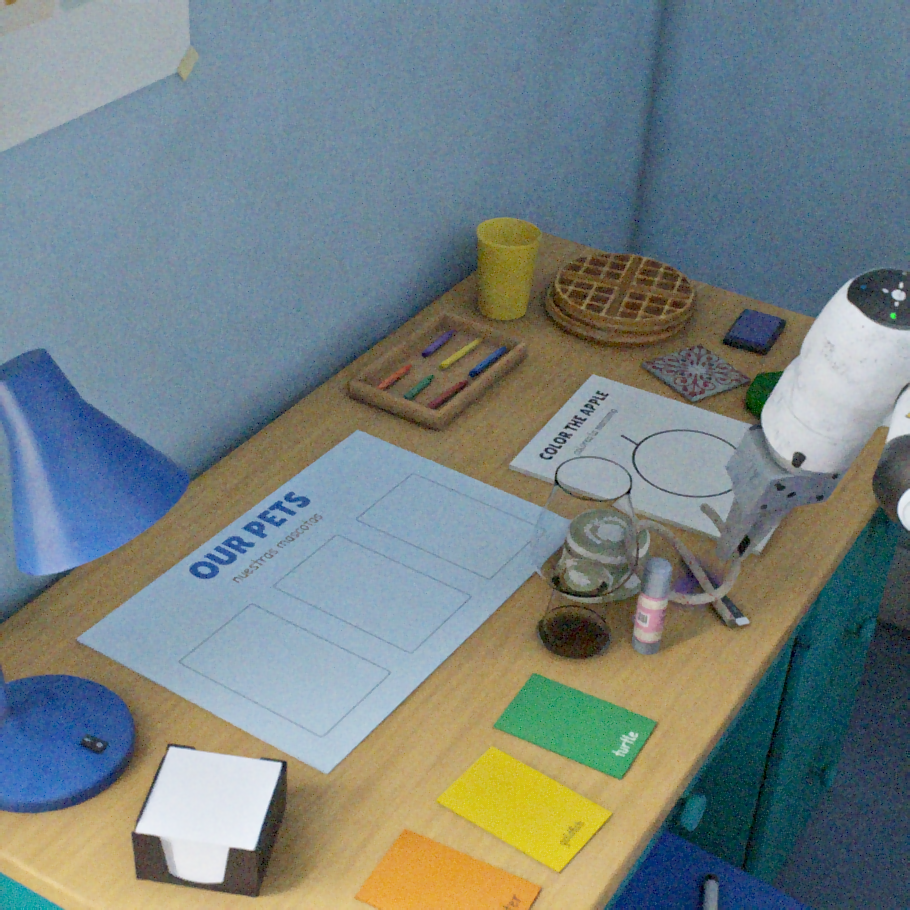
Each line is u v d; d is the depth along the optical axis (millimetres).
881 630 2684
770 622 1552
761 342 1964
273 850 1285
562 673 1475
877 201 2379
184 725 1393
